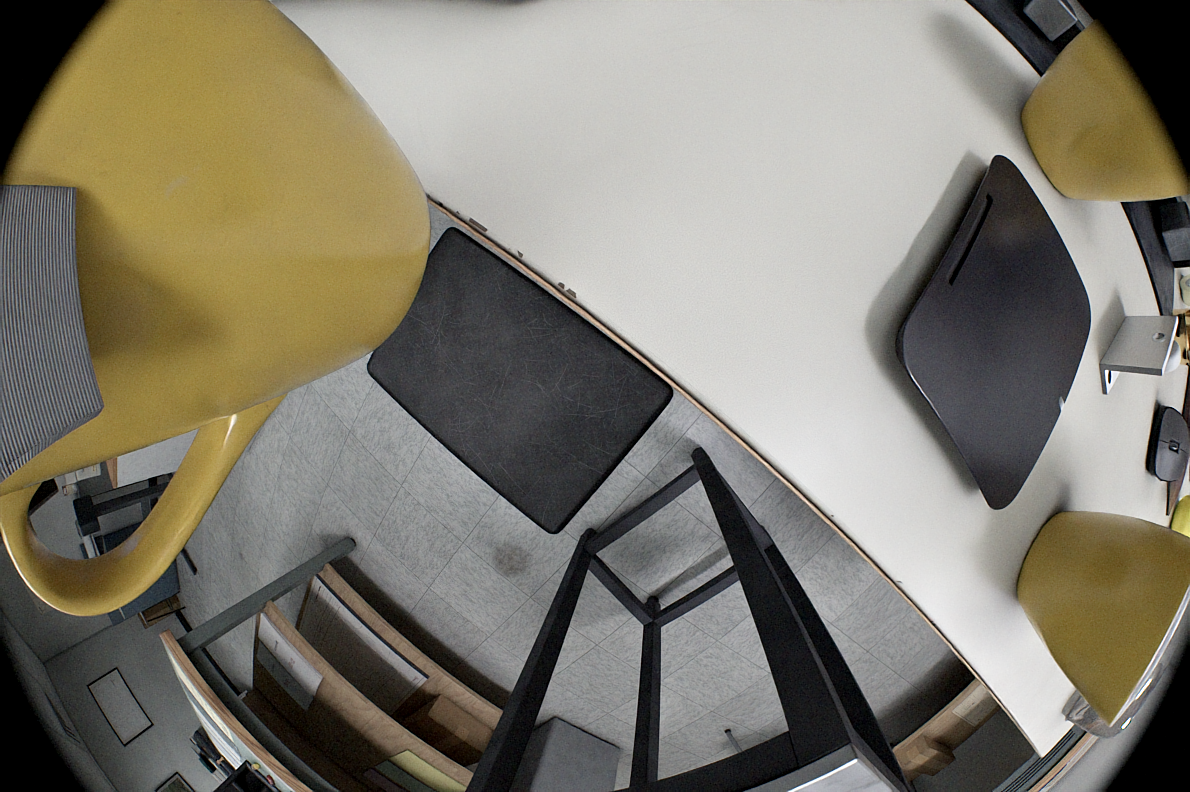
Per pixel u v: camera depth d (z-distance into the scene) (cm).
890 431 10.5
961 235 7.7
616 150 10.7
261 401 5.2
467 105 11.2
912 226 9.3
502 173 11.4
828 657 45.7
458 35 10.7
